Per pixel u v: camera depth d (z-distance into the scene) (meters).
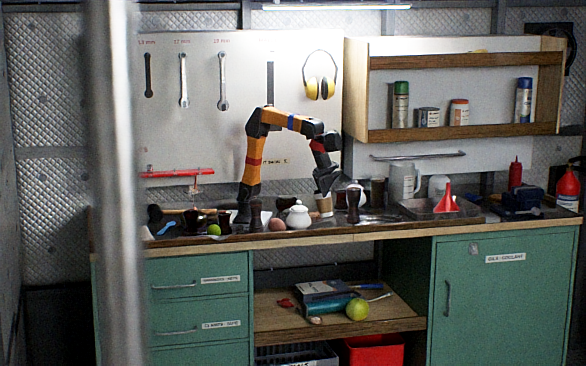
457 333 3.438
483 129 3.488
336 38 3.418
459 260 3.352
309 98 3.457
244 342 3.226
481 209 3.509
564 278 3.490
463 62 3.390
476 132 3.484
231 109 3.393
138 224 0.541
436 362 3.450
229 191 3.679
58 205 3.522
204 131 3.391
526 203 3.323
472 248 3.341
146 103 3.308
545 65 3.619
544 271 3.458
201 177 3.438
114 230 0.534
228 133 3.416
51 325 3.654
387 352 3.530
